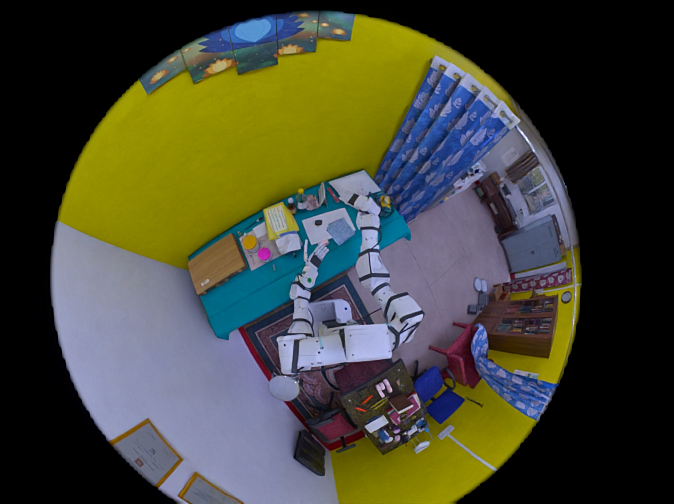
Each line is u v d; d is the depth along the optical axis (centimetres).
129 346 38.9
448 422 100.6
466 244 227.2
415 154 85.7
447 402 120.1
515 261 199.0
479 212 243.5
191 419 48.8
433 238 223.6
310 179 114.6
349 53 21.3
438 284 213.6
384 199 110.5
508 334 108.8
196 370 80.4
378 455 113.2
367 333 42.5
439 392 160.5
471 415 82.7
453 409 103.9
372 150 106.0
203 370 87.0
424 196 110.1
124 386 23.6
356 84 41.9
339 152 96.6
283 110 49.3
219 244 106.4
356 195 89.2
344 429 130.7
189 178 56.8
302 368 50.8
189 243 101.0
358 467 104.8
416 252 218.5
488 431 42.2
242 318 106.8
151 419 26.1
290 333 82.4
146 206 49.0
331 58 24.4
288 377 143.4
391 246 217.7
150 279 75.0
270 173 88.8
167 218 67.2
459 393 129.9
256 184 91.6
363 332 42.7
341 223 116.8
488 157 170.2
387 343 40.7
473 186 255.8
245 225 116.1
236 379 117.2
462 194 245.8
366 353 39.2
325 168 109.0
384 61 24.4
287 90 38.6
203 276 102.9
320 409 153.2
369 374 146.5
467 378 134.5
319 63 26.8
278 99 42.1
